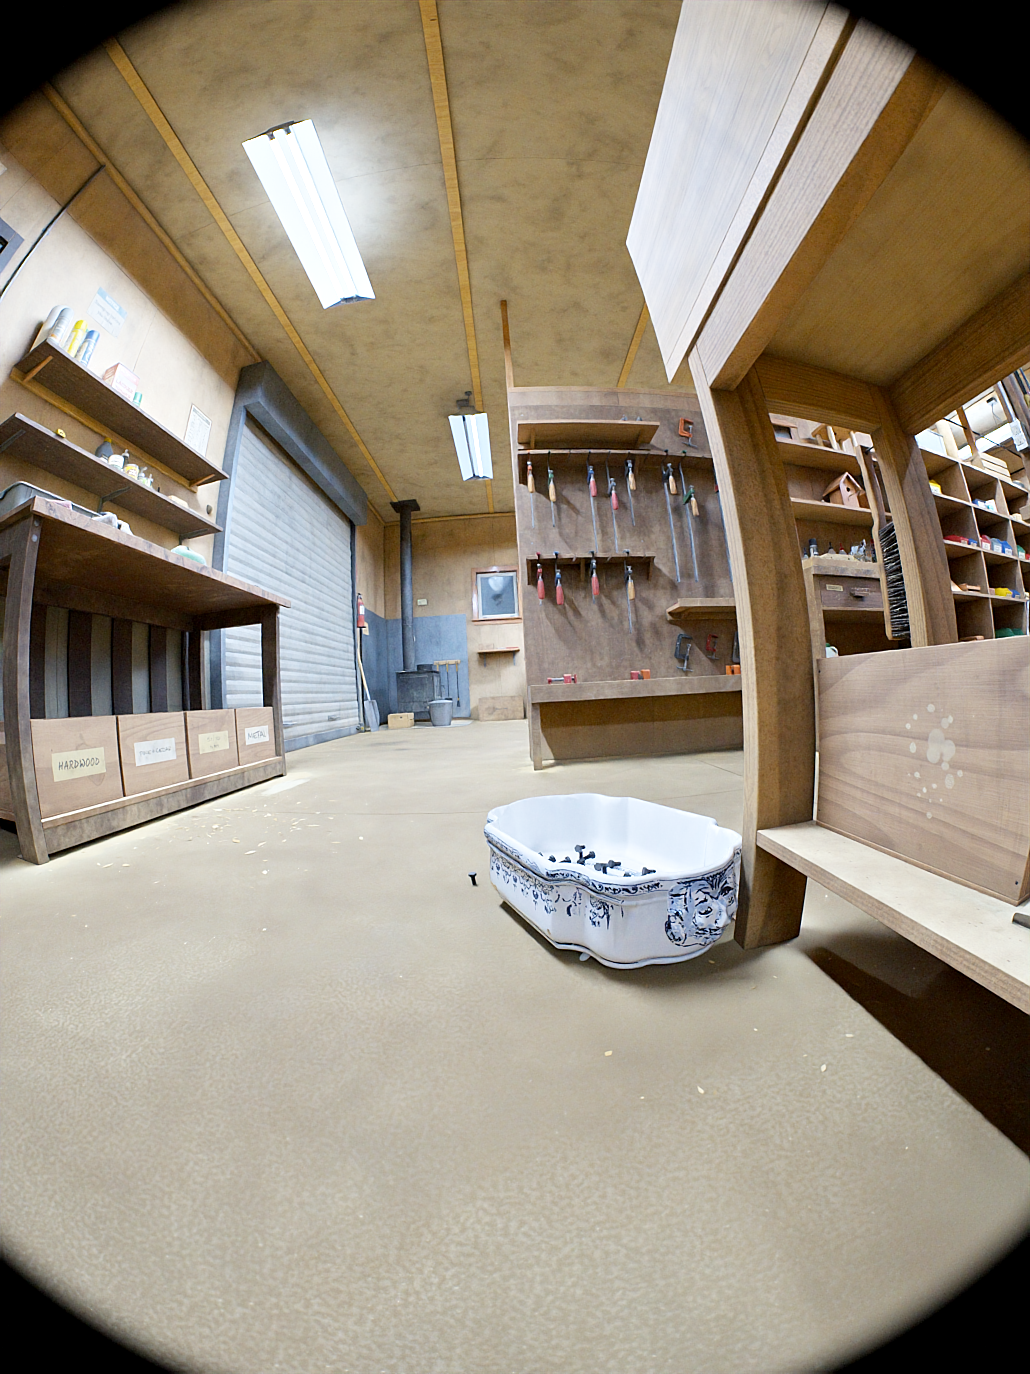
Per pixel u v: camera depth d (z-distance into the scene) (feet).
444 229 5.565
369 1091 0.981
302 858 3.093
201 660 6.821
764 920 1.584
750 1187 0.506
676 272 1.526
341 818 4.281
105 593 4.664
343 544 15.144
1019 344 0.623
